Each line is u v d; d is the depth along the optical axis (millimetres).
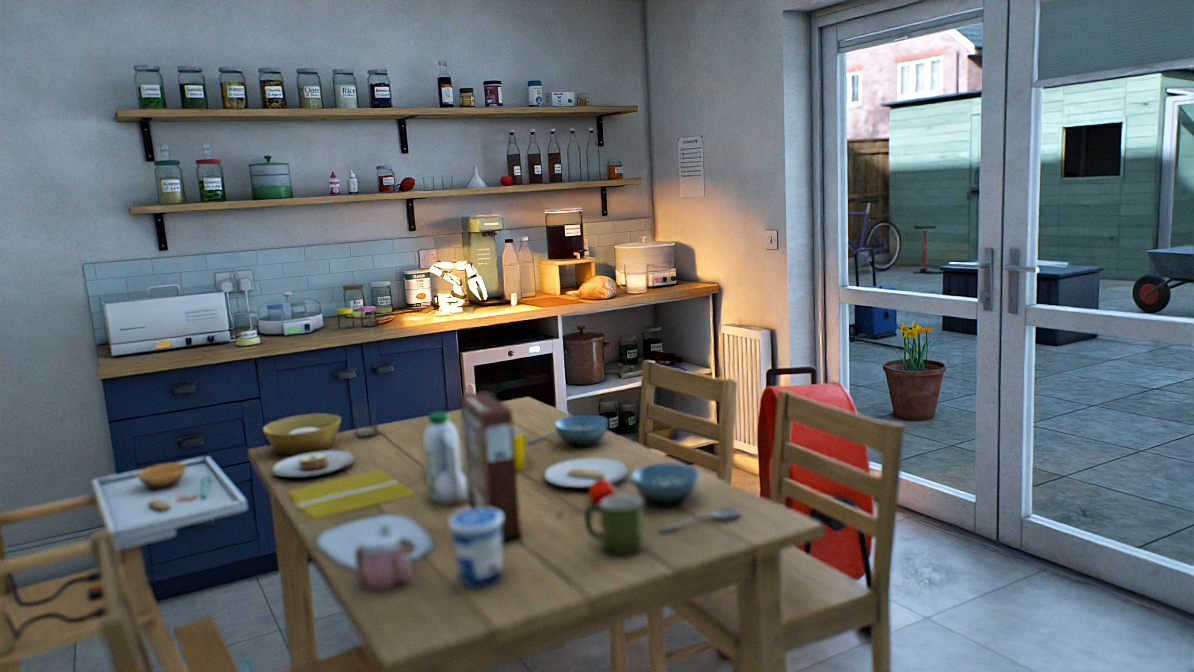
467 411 1835
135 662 1335
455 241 4246
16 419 3462
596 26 4495
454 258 4253
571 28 4427
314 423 2596
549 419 2674
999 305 3219
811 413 2312
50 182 3425
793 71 3799
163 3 3542
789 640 1989
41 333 3468
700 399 4554
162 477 2164
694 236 4491
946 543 3403
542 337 3988
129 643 1327
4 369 3424
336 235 3974
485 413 1725
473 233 4083
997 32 3088
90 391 3572
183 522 1965
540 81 4229
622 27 4569
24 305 3431
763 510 1859
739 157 4100
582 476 2111
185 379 3212
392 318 3765
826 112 3831
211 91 3660
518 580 1598
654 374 2884
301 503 2067
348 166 3965
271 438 2432
